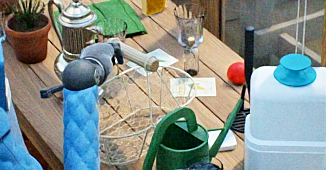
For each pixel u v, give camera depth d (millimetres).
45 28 2492
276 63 4031
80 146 1777
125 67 2520
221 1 2731
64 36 2315
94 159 1785
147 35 2657
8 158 1664
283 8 4426
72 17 2275
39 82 2470
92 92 1809
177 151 1959
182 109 1966
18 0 2791
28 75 2499
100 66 1868
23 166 1681
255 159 2061
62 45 2413
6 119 1669
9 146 1665
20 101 2399
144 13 2754
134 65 2523
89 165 1778
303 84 1974
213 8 2721
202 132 2017
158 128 1938
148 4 2733
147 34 2662
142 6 2749
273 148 2038
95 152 1795
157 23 2716
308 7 4427
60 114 2346
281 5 4450
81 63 1812
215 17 2741
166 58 2548
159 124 1940
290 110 1992
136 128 2289
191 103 2372
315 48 4118
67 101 1801
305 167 2058
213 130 2069
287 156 2045
